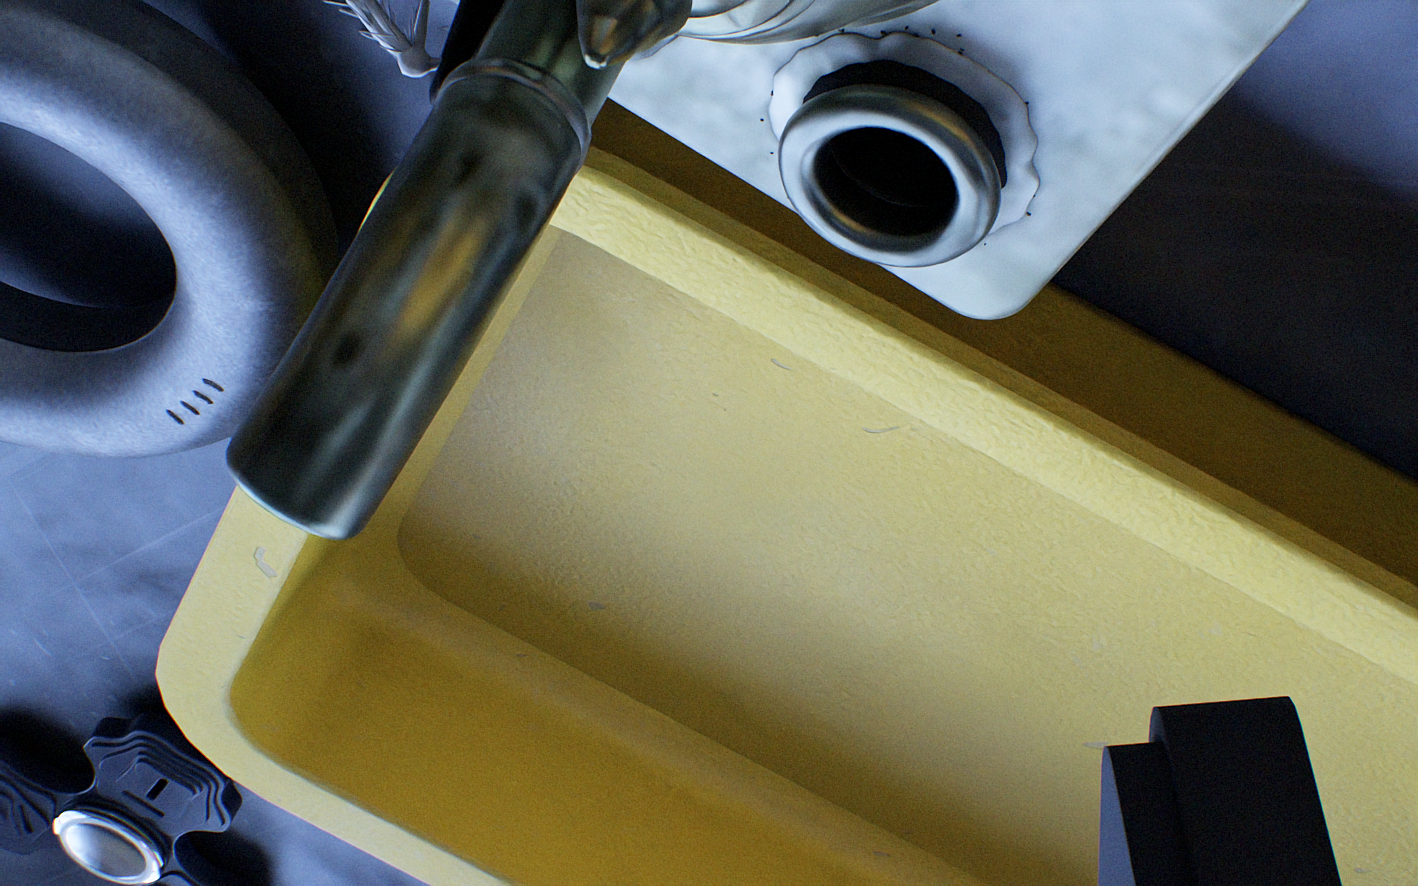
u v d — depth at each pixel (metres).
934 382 0.389
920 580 0.462
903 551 0.459
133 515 0.514
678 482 0.463
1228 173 0.400
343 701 0.492
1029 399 0.387
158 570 0.522
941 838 0.501
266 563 0.452
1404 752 0.455
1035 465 0.393
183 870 0.566
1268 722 0.130
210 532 0.511
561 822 0.495
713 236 0.384
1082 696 0.468
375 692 0.495
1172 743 0.129
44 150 0.463
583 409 0.459
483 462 0.473
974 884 0.505
